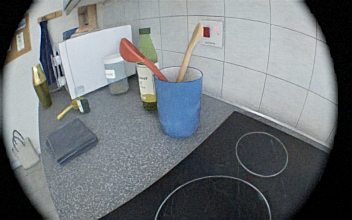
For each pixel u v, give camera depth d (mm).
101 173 298
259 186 236
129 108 530
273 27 309
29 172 1097
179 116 355
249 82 441
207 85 572
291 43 287
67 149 333
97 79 651
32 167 1177
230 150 334
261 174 260
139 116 486
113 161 331
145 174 301
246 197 223
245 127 399
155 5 579
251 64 413
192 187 262
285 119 381
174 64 651
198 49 534
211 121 445
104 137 404
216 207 218
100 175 293
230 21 399
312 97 286
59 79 554
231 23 400
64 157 303
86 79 610
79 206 216
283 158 280
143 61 307
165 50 655
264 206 193
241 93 478
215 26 436
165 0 531
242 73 448
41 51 1074
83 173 293
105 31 592
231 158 313
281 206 178
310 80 278
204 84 580
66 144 347
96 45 588
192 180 277
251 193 227
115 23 861
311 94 287
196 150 346
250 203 209
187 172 295
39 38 1067
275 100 392
